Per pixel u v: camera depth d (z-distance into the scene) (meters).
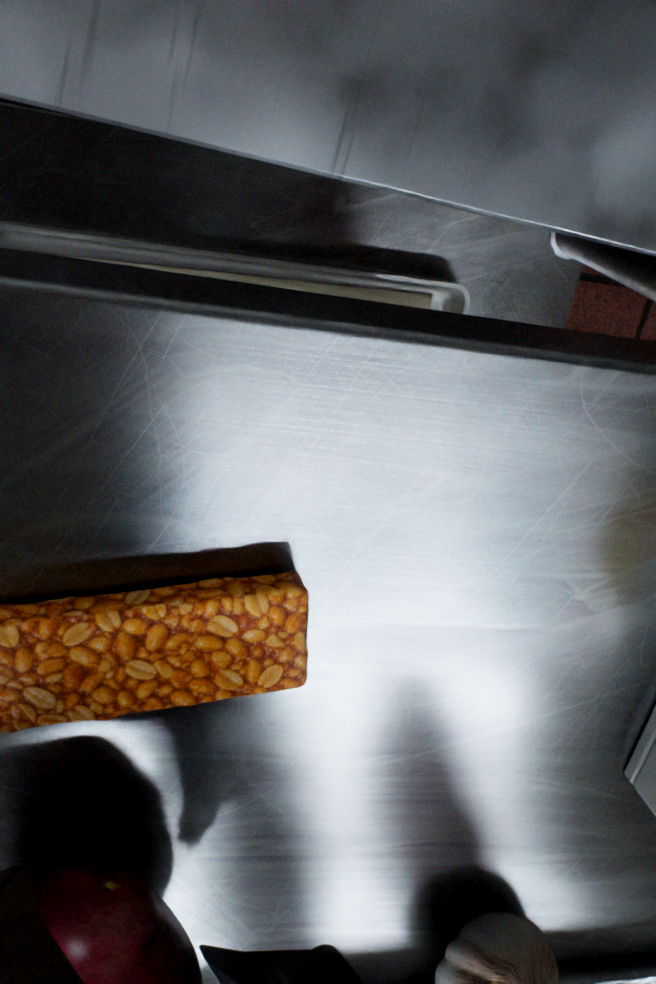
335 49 0.316
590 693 0.431
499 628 0.403
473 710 0.419
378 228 1.008
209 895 0.426
